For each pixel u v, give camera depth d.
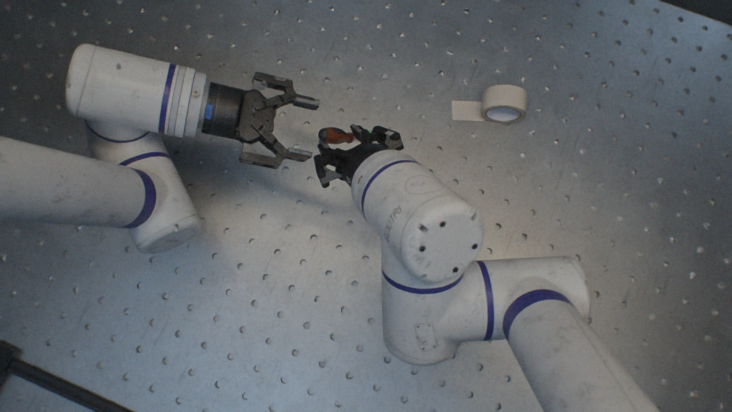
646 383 0.957
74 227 1.019
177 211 0.795
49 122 1.067
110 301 0.988
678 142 1.060
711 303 0.989
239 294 0.991
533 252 1.010
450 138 1.061
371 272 1.001
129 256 1.007
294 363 0.963
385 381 0.957
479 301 0.645
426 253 0.579
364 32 1.114
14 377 0.957
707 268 1.004
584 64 1.098
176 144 1.057
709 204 1.032
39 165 0.575
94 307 0.985
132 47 1.105
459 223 0.578
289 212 1.026
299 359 0.965
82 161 0.650
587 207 1.030
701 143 1.061
